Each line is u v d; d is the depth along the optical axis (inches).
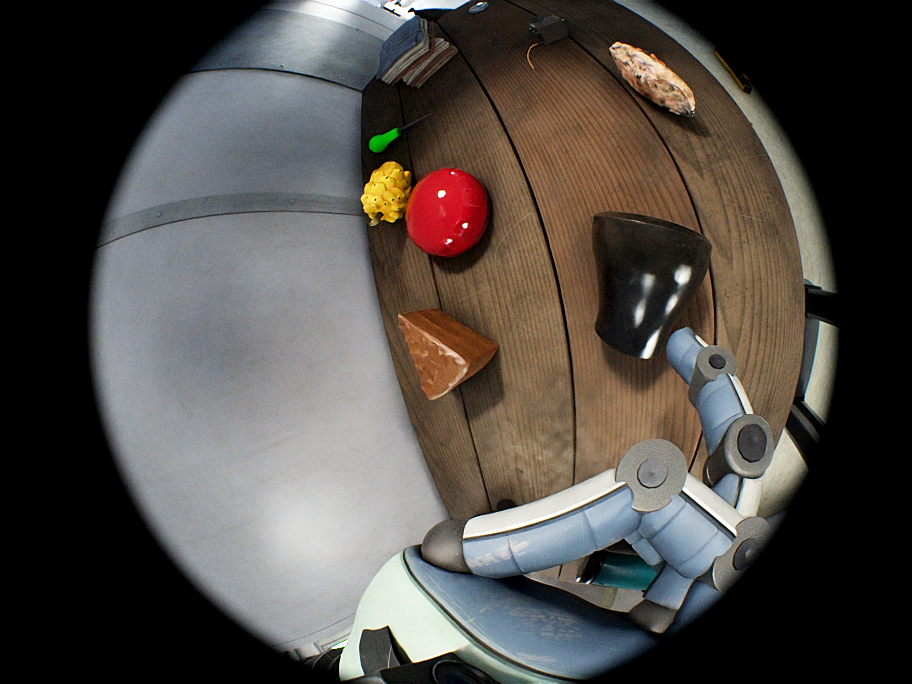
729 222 2.70
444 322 9.97
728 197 2.40
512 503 10.54
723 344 3.66
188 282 5.43
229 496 4.82
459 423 12.16
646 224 2.87
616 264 3.88
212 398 6.30
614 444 6.79
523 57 4.80
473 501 13.30
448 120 8.45
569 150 5.81
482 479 12.13
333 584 6.65
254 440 7.96
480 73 6.41
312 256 13.11
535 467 9.42
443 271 10.68
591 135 5.07
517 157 7.24
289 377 11.00
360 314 16.07
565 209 6.63
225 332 7.74
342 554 9.09
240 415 7.66
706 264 2.48
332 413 12.95
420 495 17.13
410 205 8.47
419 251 11.45
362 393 15.19
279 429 9.61
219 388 6.87
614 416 6.75
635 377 6.12
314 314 13.05
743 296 2.86
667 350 2.50
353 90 14.41
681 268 2.69
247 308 9.13
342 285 15.03
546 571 10.08
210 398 6.18
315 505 9.61
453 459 13.39
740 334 3.09
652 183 4.36
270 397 9.66
